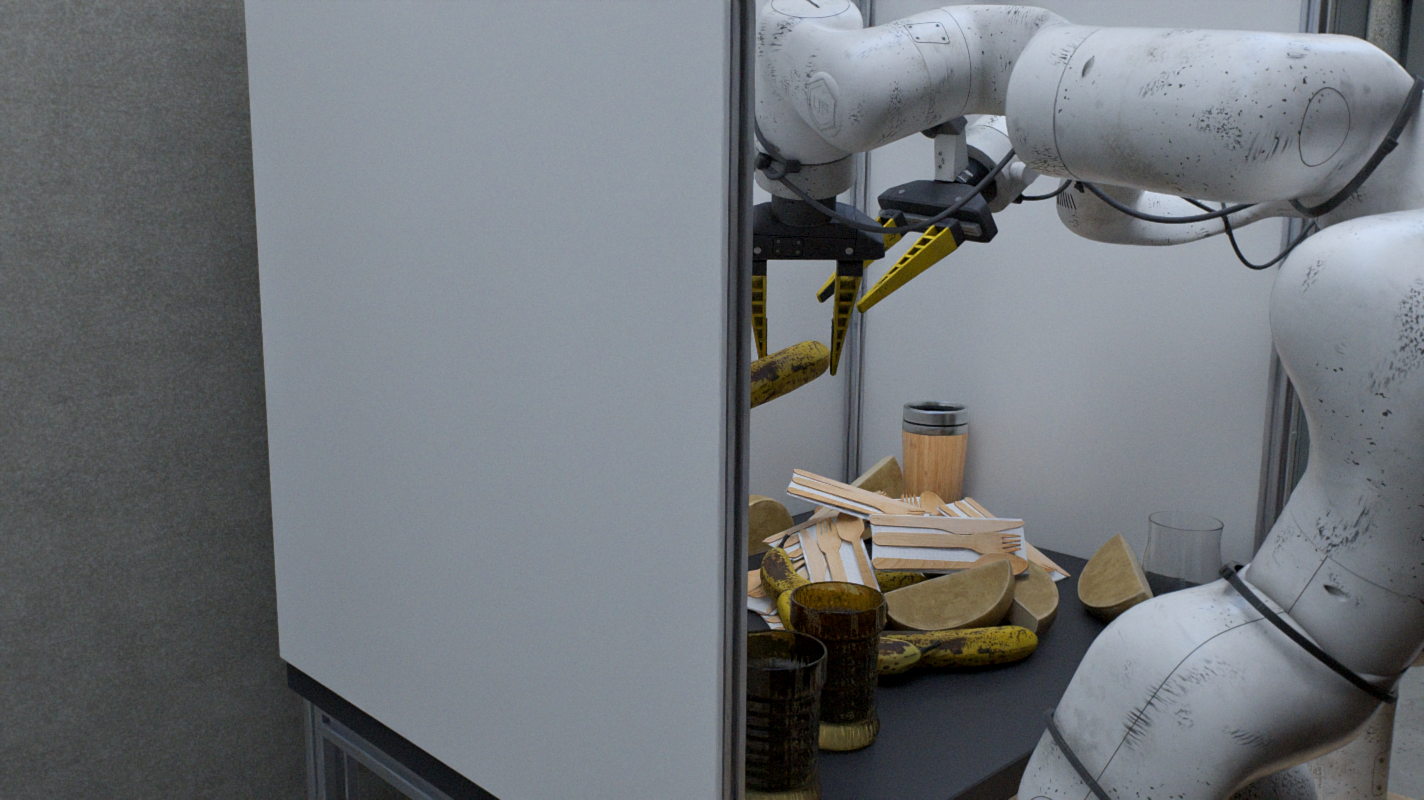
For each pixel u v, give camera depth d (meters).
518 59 0.778
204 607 1.206
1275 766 0.562
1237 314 1.317
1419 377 0.497
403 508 0.952
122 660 1.154
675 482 0.714
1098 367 1.443
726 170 0.659
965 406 1.537
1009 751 0.981
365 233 0.947
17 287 1.049
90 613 1.128
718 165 0.659
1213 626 0.559
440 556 0.919
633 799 0.778
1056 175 0.684
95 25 1.068
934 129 1.025
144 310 1.129
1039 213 1.476
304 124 1.000
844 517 1.352
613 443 0.752
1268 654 0.554
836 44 0.767
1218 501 1.355
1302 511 0.576
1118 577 1.275
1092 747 0.597
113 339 1.112
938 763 0.960
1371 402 0.512
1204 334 1.346
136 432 1.137
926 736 1.006
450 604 0.916
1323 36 0.606
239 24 1.159
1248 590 0.565
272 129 1.044
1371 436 0.518
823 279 1.644
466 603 0.900
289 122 1.019
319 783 1.163
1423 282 0.501
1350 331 0.510
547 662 0.831
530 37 0.767
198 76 1.138
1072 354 1.465
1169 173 0.608
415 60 0.867
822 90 0.768
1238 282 1.312
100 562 1.128
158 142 1.119
